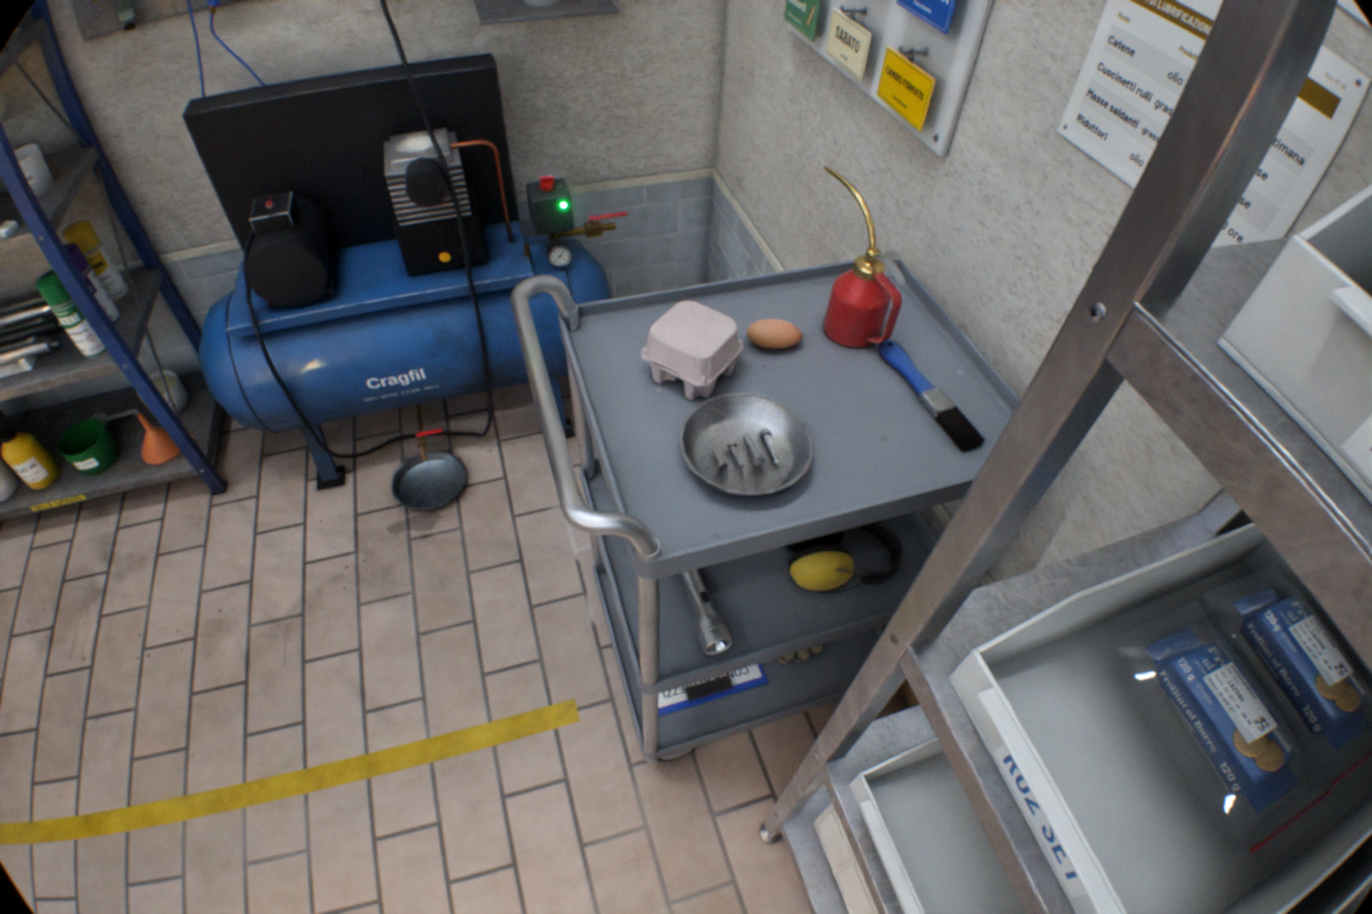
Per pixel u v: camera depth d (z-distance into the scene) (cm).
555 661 145.6
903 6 90.3
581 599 155.2
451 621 150.3
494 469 177.8
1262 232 55.4
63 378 129.9
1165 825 45.9
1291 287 23.0
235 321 138.3
